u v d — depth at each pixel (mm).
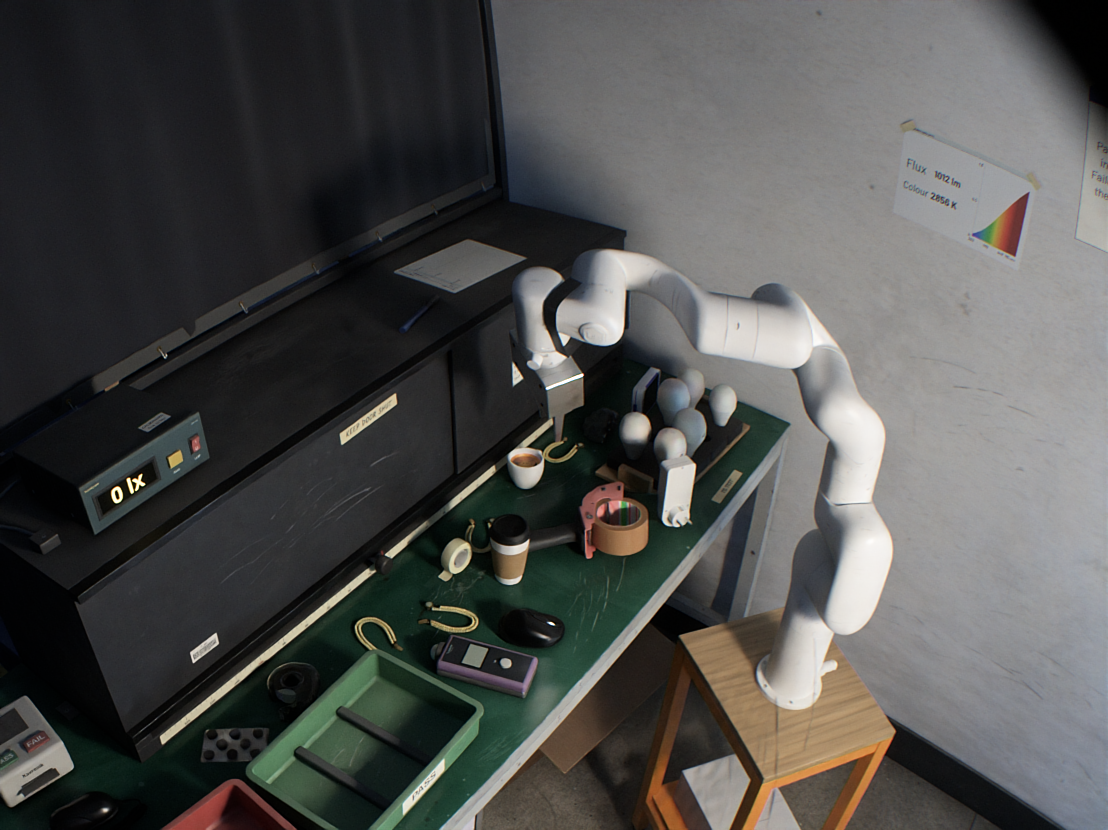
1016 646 1426
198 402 1404
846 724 1315
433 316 1468
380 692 1376
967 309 1169
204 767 1353
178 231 1342
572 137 1637
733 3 1155
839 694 1357
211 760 1359
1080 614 1249
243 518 1299
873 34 987
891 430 1456
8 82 1052
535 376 1234
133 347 1404
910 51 952
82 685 1369
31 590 1278
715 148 1401
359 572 1523
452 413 1511
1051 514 1219
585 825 1984
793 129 1243
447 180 1674
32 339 1275
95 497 1177
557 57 1524
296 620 1477
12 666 2059
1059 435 1127
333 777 1281
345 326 1491
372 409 1373
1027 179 917
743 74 1245
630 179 1601
